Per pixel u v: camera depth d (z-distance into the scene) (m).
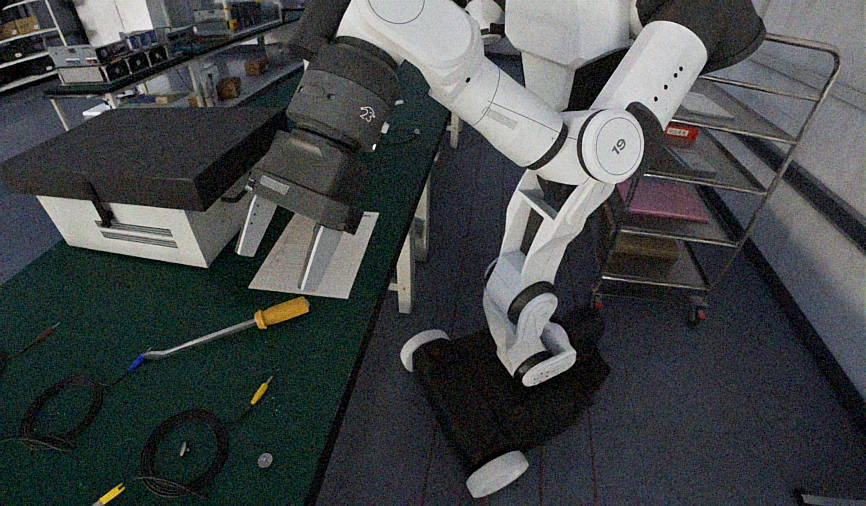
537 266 0.915
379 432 1.340
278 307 0.676
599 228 2.000
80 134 0.804
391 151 1.245
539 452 1.293
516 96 0.373
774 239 1.971
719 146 1.661
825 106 1.639
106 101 3.866
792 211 1.841
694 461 1.241
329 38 0.330
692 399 1.441
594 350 1.409
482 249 2.153
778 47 1.978
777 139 1.169
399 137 1.334
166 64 2.410
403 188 1.066
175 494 0.447
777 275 1.918
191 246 0.748
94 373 0.576
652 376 1.533
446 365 1.346
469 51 0.328
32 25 5.060
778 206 1.956
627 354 1.623
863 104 1.417
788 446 1.260
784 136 1.174
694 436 1.316
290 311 0.678
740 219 2.316
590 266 2.070
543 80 0.663
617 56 0.547
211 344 0.645
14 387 0.540
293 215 0.955
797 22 1.825
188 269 0.791
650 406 1.424
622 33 0.509
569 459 1.270
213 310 0.706
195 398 0.562
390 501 1.154
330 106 0.309
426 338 1.427
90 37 6.327
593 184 0.764
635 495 1.162
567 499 1.163
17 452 0.461
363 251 0.855
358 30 0.312
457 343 1.451
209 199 0.674
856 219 1.430
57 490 0.430
